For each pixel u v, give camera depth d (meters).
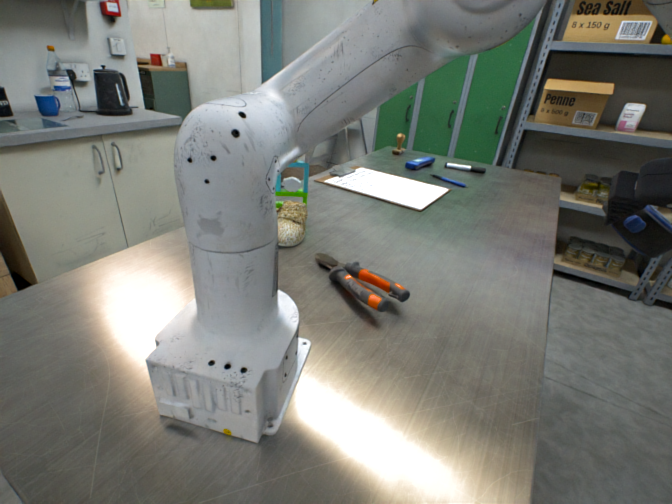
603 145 2.316
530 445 0.337
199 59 3.914
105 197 1.805
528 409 0.372
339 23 2.939
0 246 1.772
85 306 0.475
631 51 1.778
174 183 2.128
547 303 0.546
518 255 0.682
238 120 0.247
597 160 2.363
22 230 1.545
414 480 0.302
